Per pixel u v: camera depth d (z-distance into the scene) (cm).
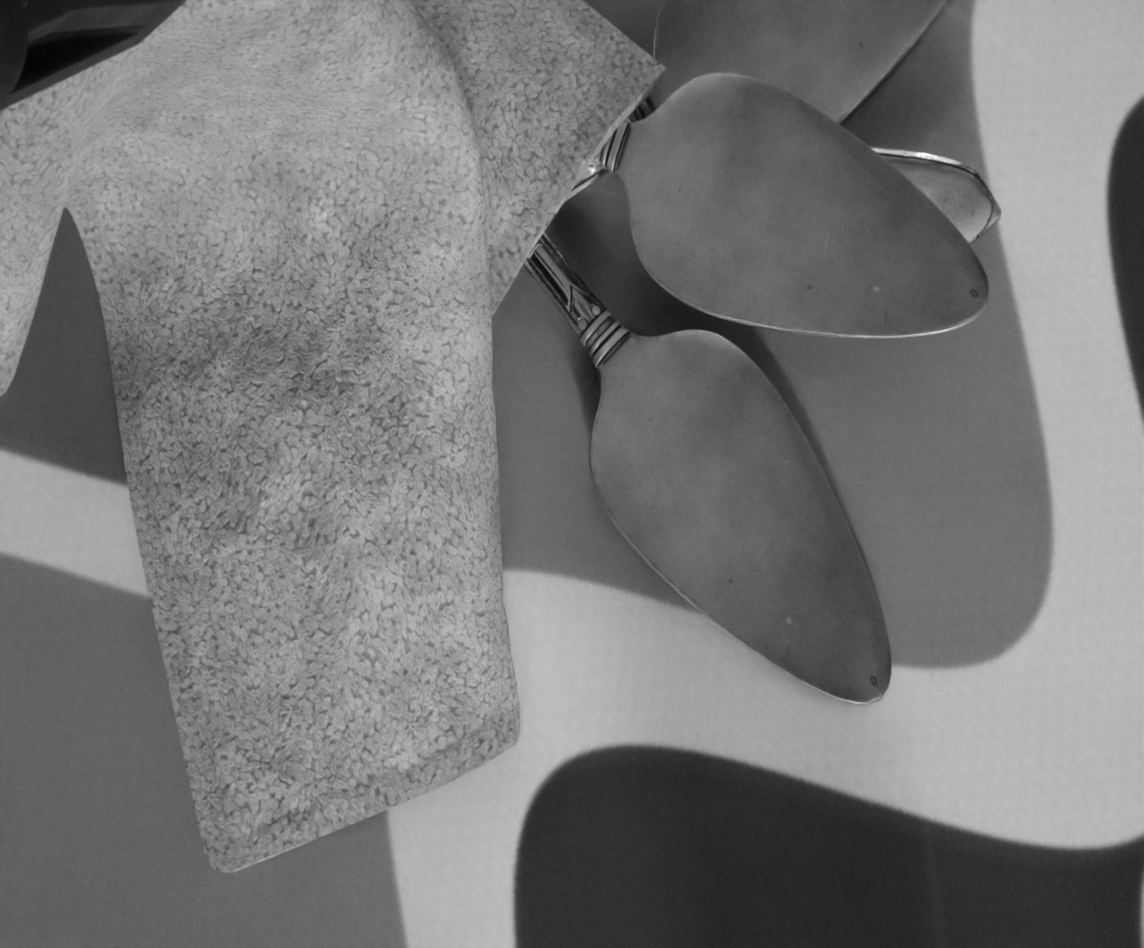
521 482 51.8
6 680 51.4
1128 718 50.5
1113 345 52.0
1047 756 50.4
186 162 51.4
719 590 50.8
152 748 51.0
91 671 51.4
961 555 51.2
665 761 50.6
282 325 51.2
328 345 50.9
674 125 51.8
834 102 53.0
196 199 51.8
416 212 50.5
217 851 50.3
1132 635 50.8
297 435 50.7
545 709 50.9
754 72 53.2
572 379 52.2
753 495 51.2
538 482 51.8
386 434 50.4
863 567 51.0
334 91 49.0
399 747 50.1
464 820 50.5
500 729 50.2
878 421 51.8
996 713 50.6
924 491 51.5
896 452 51.7
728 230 51.5
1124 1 53.4
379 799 50.1
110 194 52.2
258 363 51.2
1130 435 51.6
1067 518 51.3
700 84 51.8
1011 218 52.6
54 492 52.1
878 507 51.5
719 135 51.8
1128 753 50.3
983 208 51.5
